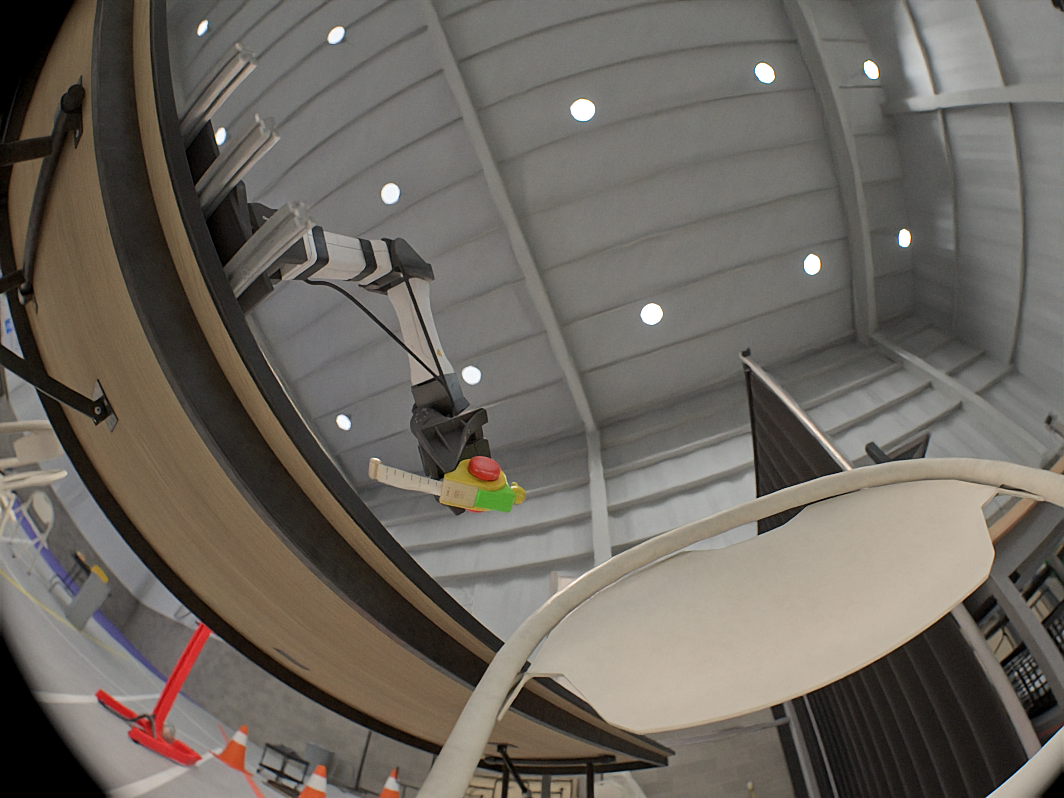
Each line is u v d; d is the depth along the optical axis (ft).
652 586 0.970
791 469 5.606
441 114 24.250
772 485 6.822
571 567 22.597
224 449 0.571
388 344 32.779
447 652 0.998
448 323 32.017
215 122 21.139
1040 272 12.136
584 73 23.102
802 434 4.834
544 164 26.430
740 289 30.720
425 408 1.845
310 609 1.084
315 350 32.899
